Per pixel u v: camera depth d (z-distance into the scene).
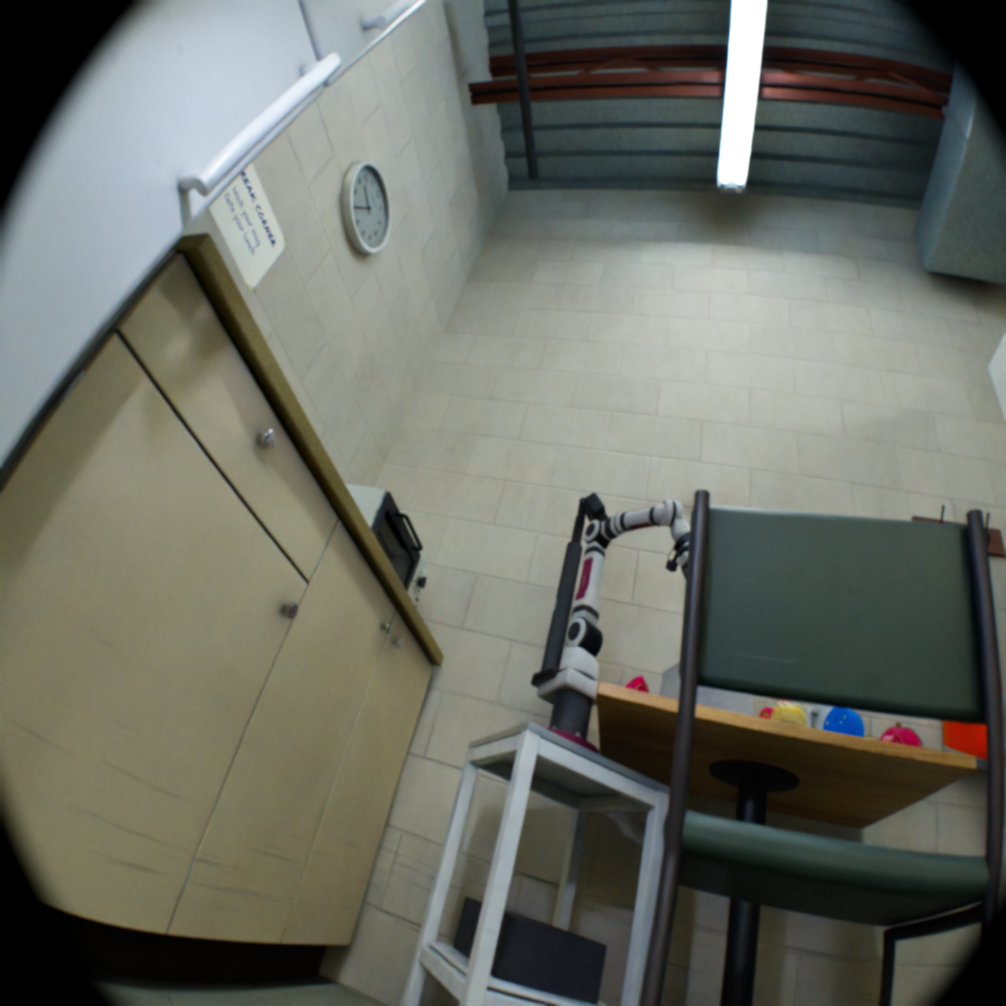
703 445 2.161
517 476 2.231
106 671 0.654
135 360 0.654
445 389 2.586
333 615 1.182
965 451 1.943
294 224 1.652
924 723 1.482
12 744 0.518
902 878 0.489
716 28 2.550
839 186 2.929
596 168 3.313
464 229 2.939
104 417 0.620
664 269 2.816
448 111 2.566
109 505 0.641
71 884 0.592
